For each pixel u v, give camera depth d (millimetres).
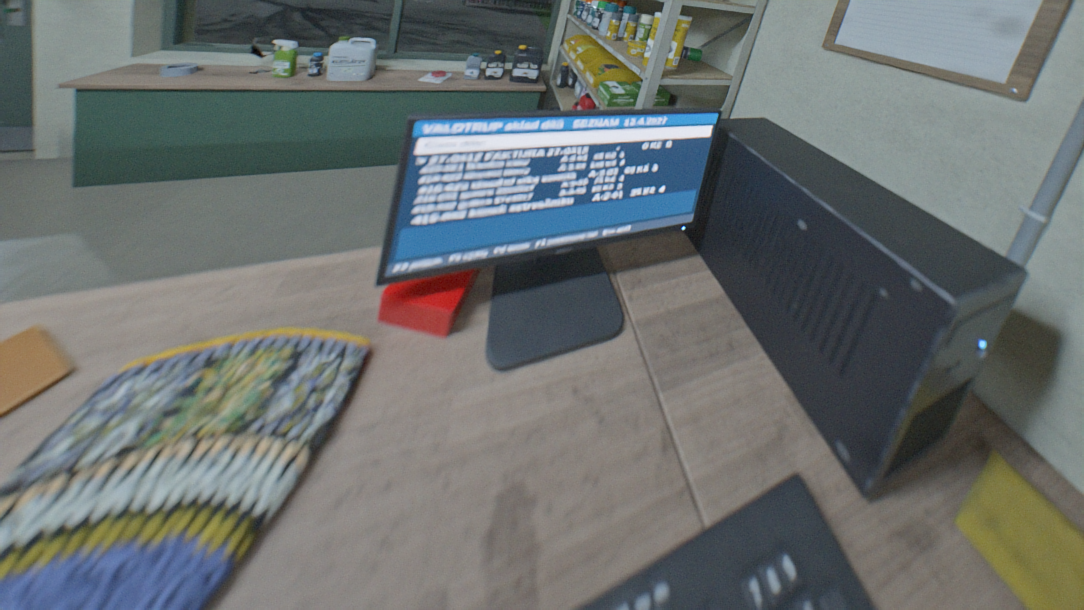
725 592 258
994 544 305
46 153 1387
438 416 342
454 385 369
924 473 352
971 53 501
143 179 1333
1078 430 367
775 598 257
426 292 427
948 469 358
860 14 665
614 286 516
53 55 1330
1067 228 399
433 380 371
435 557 262
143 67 1384
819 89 723
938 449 374
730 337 464
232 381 332
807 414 381
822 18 749
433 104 1667
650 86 828
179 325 388
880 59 610
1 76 1342
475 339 417
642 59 1004
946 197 502
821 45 739
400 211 392
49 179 1288
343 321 416
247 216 1249
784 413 386
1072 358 379
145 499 257
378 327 415
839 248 383
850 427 341
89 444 281
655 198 529
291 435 302
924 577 286
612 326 447
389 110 1600
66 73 1354
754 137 578
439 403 352
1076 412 370
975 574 291
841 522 310
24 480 259
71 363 343
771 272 456
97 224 1133
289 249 1142
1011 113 458
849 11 687
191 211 1236
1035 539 314
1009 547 305
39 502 250
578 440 339
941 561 295
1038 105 437
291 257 1114
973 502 331
